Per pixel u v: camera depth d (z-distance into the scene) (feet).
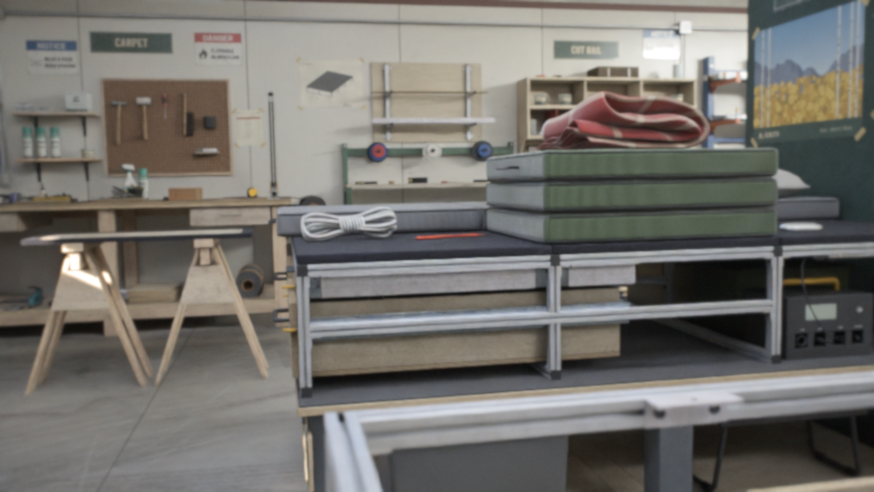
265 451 9.524
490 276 6.042
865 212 8.447
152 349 15.551
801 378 2.296
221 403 11.640
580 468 7.695
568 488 7.206
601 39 21.742
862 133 8.446
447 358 6.102
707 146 22.270
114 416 11.082
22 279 19.230
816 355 6.688
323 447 5.690
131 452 9.575
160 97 19.460
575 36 21.584
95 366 14.175
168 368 13.918
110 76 19.266
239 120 19.960
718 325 7.713
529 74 21.406
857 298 6.725
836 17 8.778
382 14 20.481
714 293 7.736
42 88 18.982
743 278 7.307
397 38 20.608
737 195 6.345
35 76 18.930
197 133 19.704
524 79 20.659
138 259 19.736
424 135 20.892
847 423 8.830
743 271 7.254
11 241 19.111
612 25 21.658
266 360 14.406
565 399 2.135
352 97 20.487
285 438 9.995
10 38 18.754
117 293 13.171
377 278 5.866
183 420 10.835
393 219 7.032
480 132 21.194
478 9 20.981
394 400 5.682
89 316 16.872
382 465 6.845
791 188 8.686
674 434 6.255
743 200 6.360
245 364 14.118
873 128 8.292
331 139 20.469
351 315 5.891
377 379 6.256
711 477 7.406
